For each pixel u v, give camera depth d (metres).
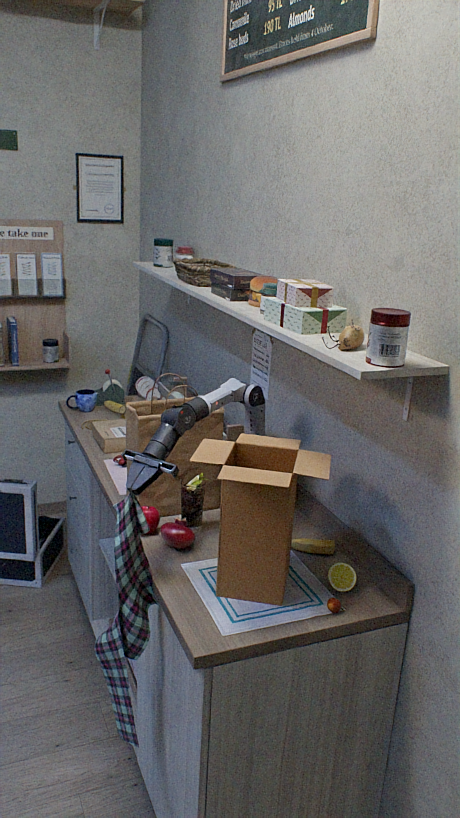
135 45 3.316
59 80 3.239
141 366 3.537
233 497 1.549
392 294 1.610
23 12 3.098
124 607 1.682
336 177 1.798
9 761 2.252
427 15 1.428
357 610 1.616
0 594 3.135
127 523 1.608
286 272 2.099
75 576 3.077
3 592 3.151
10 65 3.144
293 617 1.576
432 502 1.531
